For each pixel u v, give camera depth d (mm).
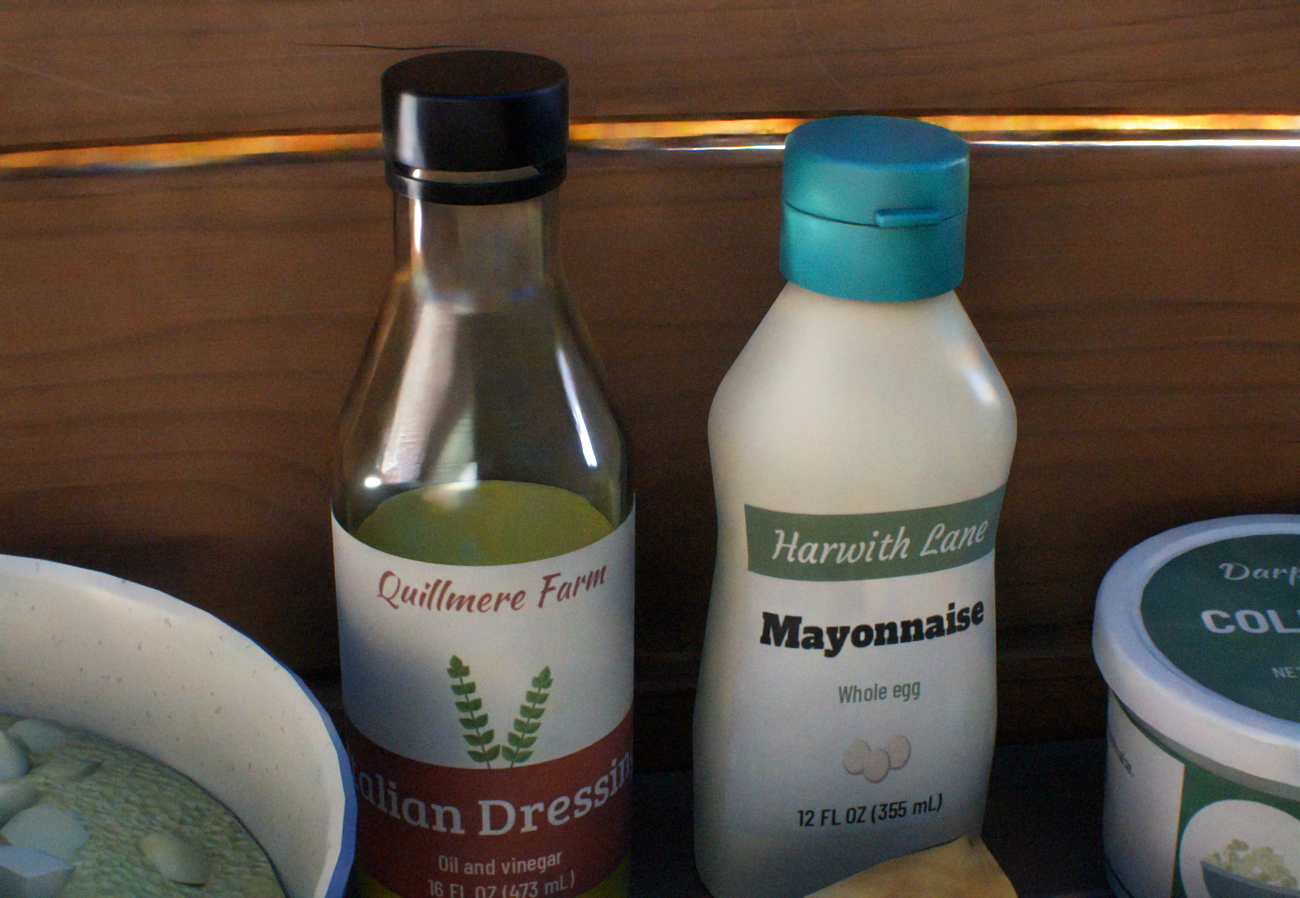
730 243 530
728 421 480
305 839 427
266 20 492
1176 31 521
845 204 453
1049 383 558
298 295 521
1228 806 481
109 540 542
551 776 486
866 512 478
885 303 464
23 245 506
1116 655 498
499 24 500
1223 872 490
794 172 461
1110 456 570
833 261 459
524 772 483
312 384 532
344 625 488
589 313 533
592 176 518
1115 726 517
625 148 522
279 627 559
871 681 497
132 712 484
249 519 545
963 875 483
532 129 438
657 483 556
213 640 463
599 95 511
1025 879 544
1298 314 559
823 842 513
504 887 495
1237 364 563
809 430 470
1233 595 523
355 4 494
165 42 491
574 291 530
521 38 502
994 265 542
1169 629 508
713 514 562
